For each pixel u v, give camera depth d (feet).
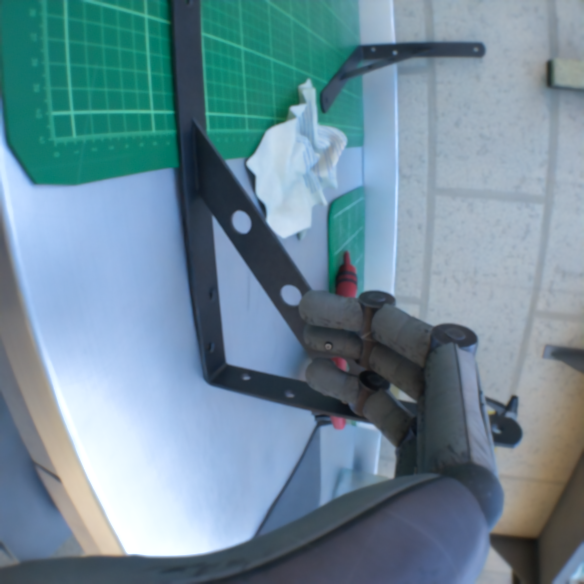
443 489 0.194
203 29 0.663
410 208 2.125
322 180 1.307
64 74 0.418
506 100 1.701
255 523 1.184
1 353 0.771
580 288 1.848
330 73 1.405
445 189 2.006
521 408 2.229
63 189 0.463
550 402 2.130
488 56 1.654
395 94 1.885
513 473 2.402
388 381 0.508
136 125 0.555
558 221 1.794
